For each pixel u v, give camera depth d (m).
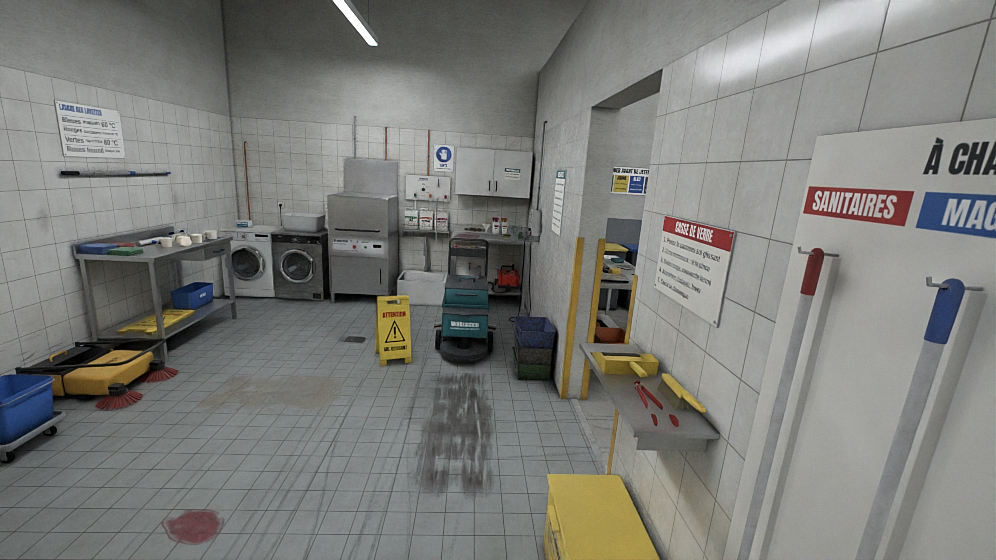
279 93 5.664
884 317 0.832
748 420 1.226
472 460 2.757
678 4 1.791
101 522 2.129
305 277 5.578
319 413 3.164
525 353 3.810
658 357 1.815
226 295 5.686
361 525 2.208
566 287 3.578
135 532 2.085
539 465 2.750
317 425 3.019
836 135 0.962
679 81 1.742
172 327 3.989
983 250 0.676
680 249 1.653
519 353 3.809
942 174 0.740
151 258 3.558
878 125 0.872
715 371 1.398
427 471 2.629
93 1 3.612
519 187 5.800
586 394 3.590
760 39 1.251
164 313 4.242
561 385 3.585
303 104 5.711
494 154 5.684
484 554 2.086
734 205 1.338
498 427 3.131
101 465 2.509
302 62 5.592
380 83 5.700
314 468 2.595
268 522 2.190
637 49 2.232
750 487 1.191
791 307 1.071
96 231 3.739
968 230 0.698
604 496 1.957
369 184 5.948
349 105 5.744
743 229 1.288
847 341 0.910
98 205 3.747
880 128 0.867
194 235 4.207
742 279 1.282
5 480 2.354
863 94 0.909
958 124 0.719
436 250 6.259
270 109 5.704
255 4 5.410
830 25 1.003
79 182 3.556
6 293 3.033
